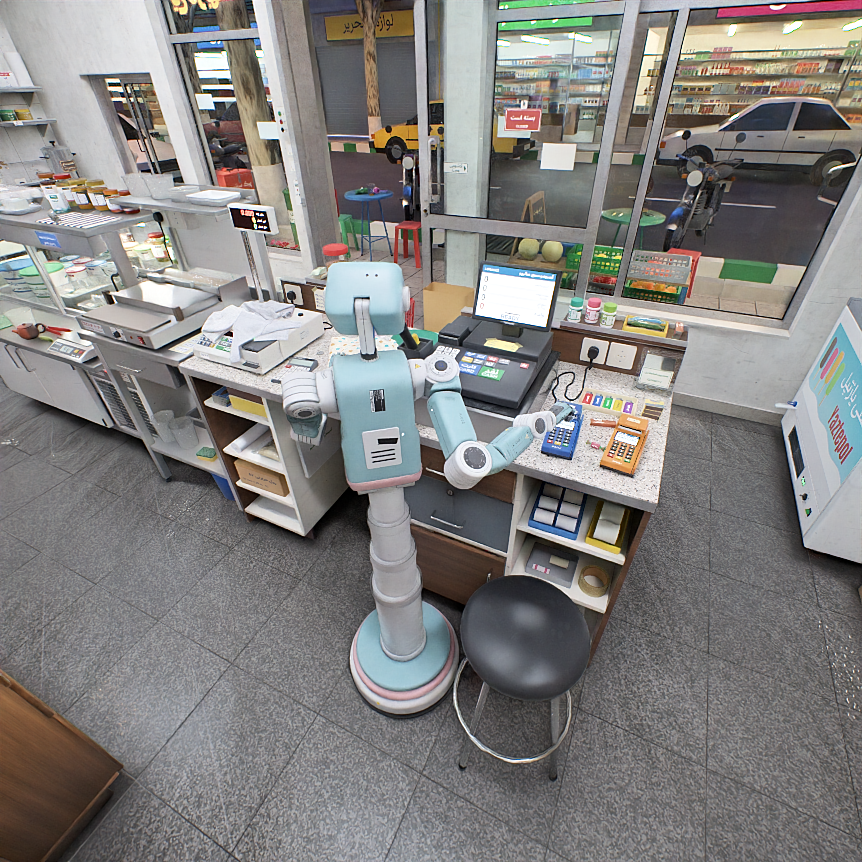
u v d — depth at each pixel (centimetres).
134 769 145.8
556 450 123.5
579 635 114.3
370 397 92.2
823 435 212.2
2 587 199.7
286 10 274.7
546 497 146.1
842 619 181.9
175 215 199.8
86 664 172.5
